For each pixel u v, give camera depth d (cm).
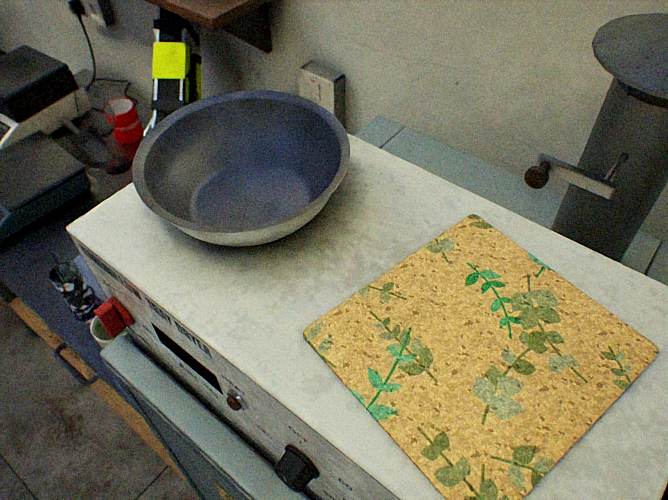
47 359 197.2
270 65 118.2
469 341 45.0
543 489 37.6
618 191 56.2
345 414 41.5
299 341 45.8
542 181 50.4
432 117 97.5
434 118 97.3
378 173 59.6
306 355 44.9
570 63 75.3
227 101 58.5
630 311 47.0
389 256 51.7
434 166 88.5
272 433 51.4
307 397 42.5
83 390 188.8
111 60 166.9
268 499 56.3
